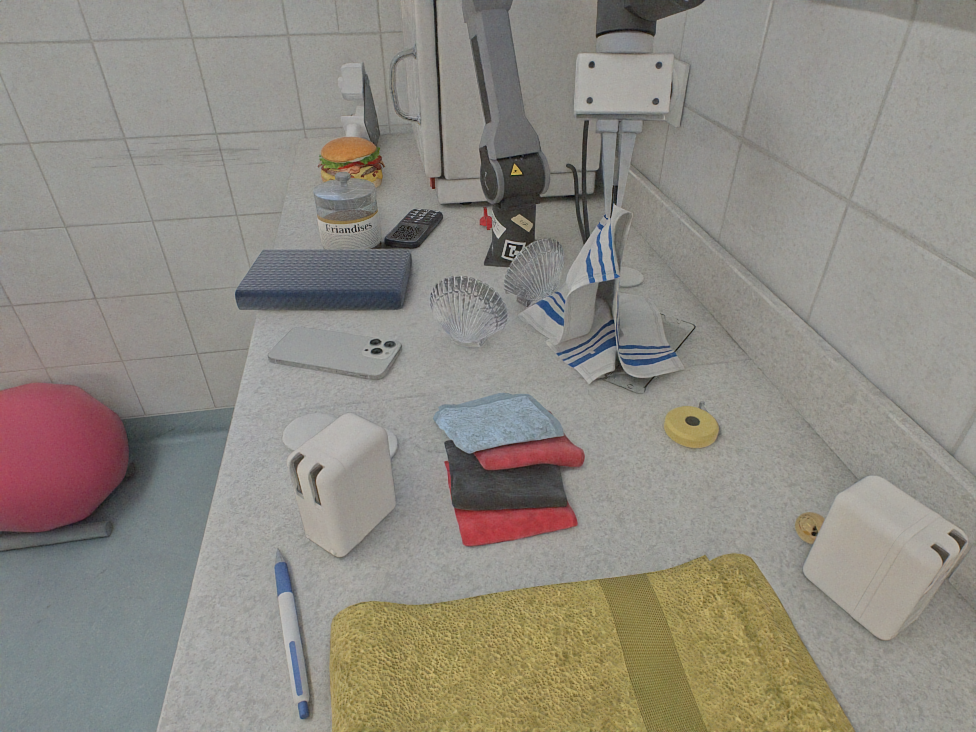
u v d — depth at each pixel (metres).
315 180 1.226
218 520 0.541
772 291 0.710
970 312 0.468
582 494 0.565
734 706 0.379
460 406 0.631
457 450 0.587
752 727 0.368
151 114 1.410
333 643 0.412
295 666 0.423
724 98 0.766
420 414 0.655
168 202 1.527
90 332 1.686
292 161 1.522
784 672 0.383
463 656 0.405
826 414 0.611
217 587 0.487
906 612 0.425
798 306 0.667
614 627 0.421
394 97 1.000
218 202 1.548
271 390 0.688
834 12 0.572
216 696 0.420
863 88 0.547
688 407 0.640
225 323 1.741
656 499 0.560
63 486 1.485
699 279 0.836
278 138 1.486
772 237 0.699
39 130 1.389
